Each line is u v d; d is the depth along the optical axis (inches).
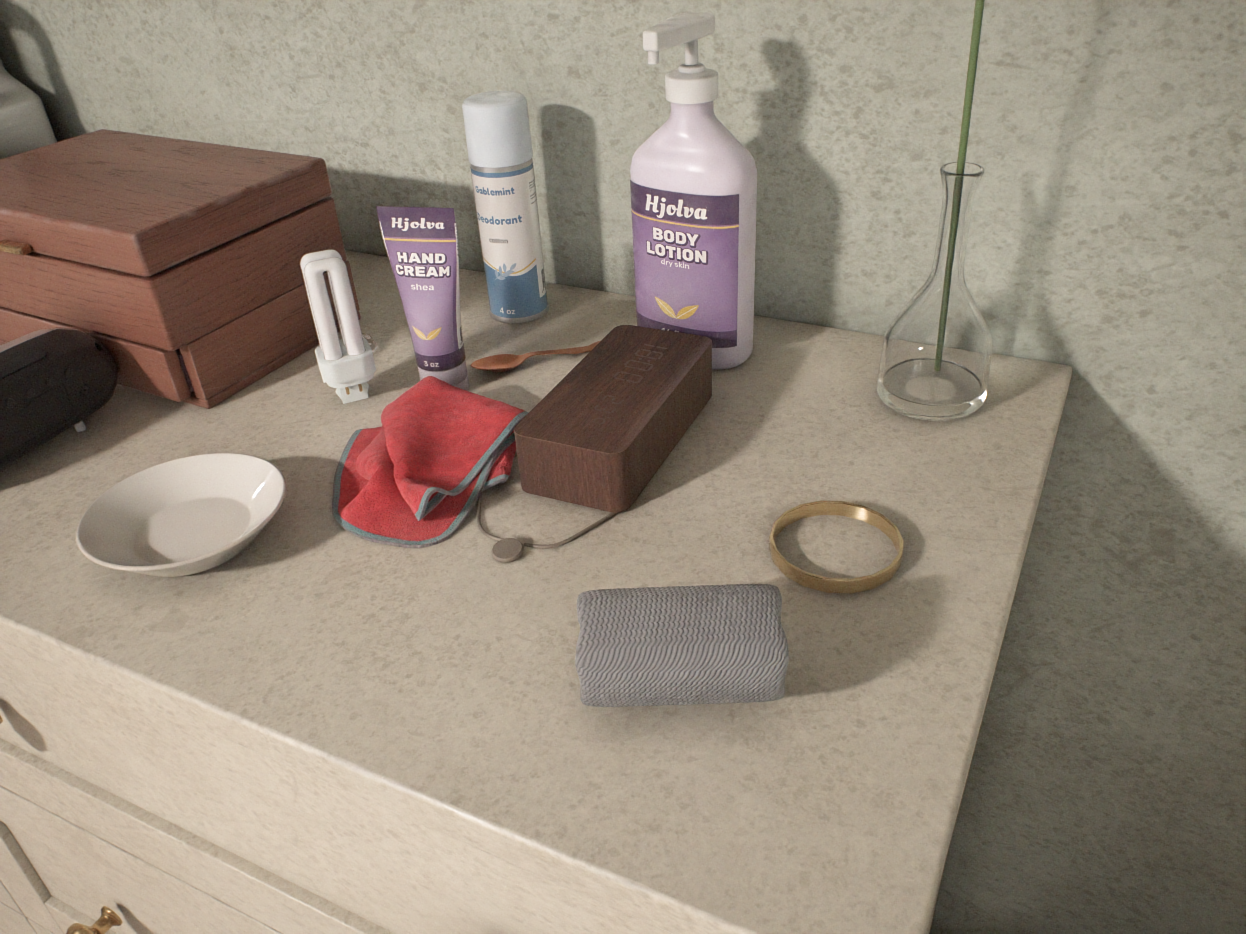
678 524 21.45
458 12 29.29
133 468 24.44
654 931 15.65
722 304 25.91
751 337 27.16
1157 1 21.55
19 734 25.72
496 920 18.75
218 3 33.13
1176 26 21.63
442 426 23.73
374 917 21.41
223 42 33.92
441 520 21.77
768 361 27.49
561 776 15.99
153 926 29.59
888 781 15.60
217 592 20.29
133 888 27.36
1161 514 27.68
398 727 17.03
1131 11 21.85
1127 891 35.83
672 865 14.55
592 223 31.06
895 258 27.24
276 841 21.64
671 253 25.67
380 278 33.87
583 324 30.05
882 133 25.63
